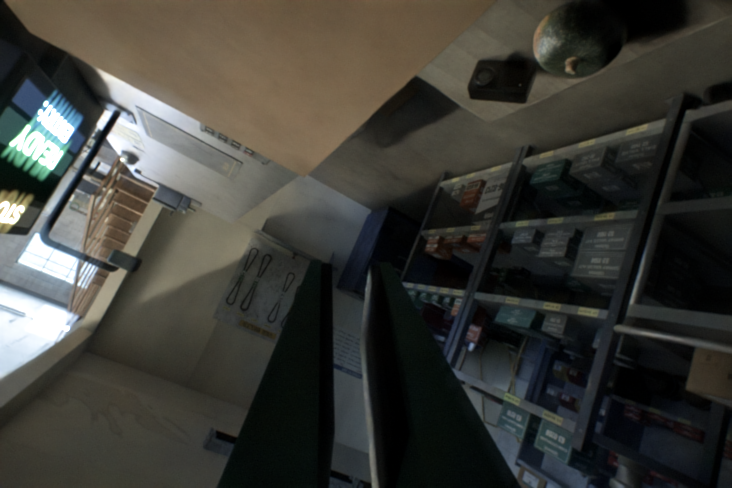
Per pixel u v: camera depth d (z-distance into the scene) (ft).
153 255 12.717
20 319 39.213
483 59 1.594
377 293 0.221
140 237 12.242
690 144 5.119
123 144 5.756
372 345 0.215
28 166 2.480
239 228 13.609
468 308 6.608
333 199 14.732
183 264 12.980
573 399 13.362
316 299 0.209
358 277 13.133
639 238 4.600
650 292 4.840
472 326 7.503
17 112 2.098
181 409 10.868
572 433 4.376
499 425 5.197
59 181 3.042
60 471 6.384
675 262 5.006
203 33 0.786
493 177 7.946
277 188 4.298
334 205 14.729
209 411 11.634
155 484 7.101
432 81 1.851
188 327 12.907
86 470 6.669
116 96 3.642
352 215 14.926
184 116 3.340
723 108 4.308
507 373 16.649
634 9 1.180
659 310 3.921
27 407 7.736
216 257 13.315
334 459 12.370
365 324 0.247
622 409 11.919
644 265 4.257
